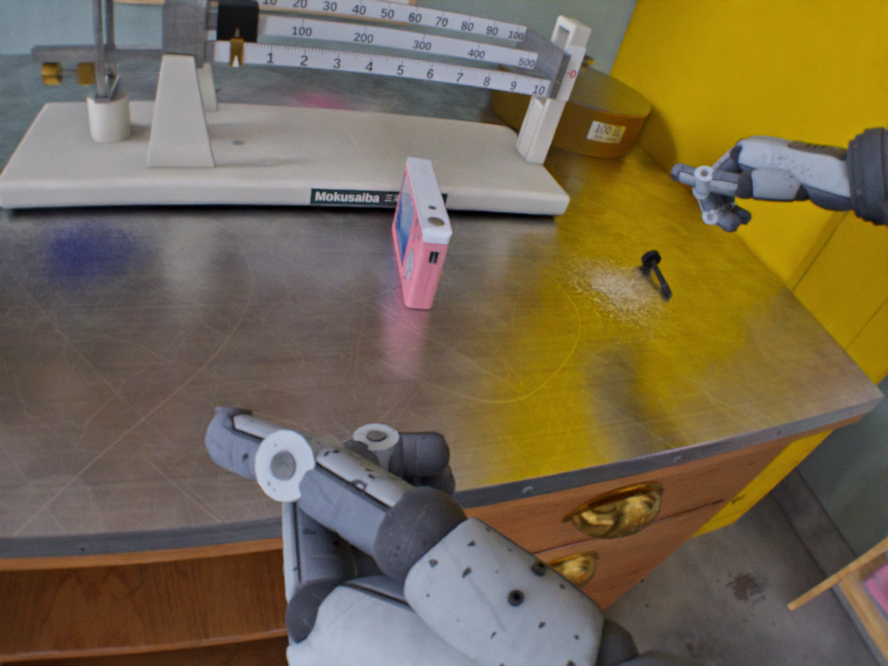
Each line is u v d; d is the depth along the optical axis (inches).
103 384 10.17
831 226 20.20
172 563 20.34
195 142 14.34
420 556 3.57
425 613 3.35
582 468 11.64
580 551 20.16
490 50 17.24
